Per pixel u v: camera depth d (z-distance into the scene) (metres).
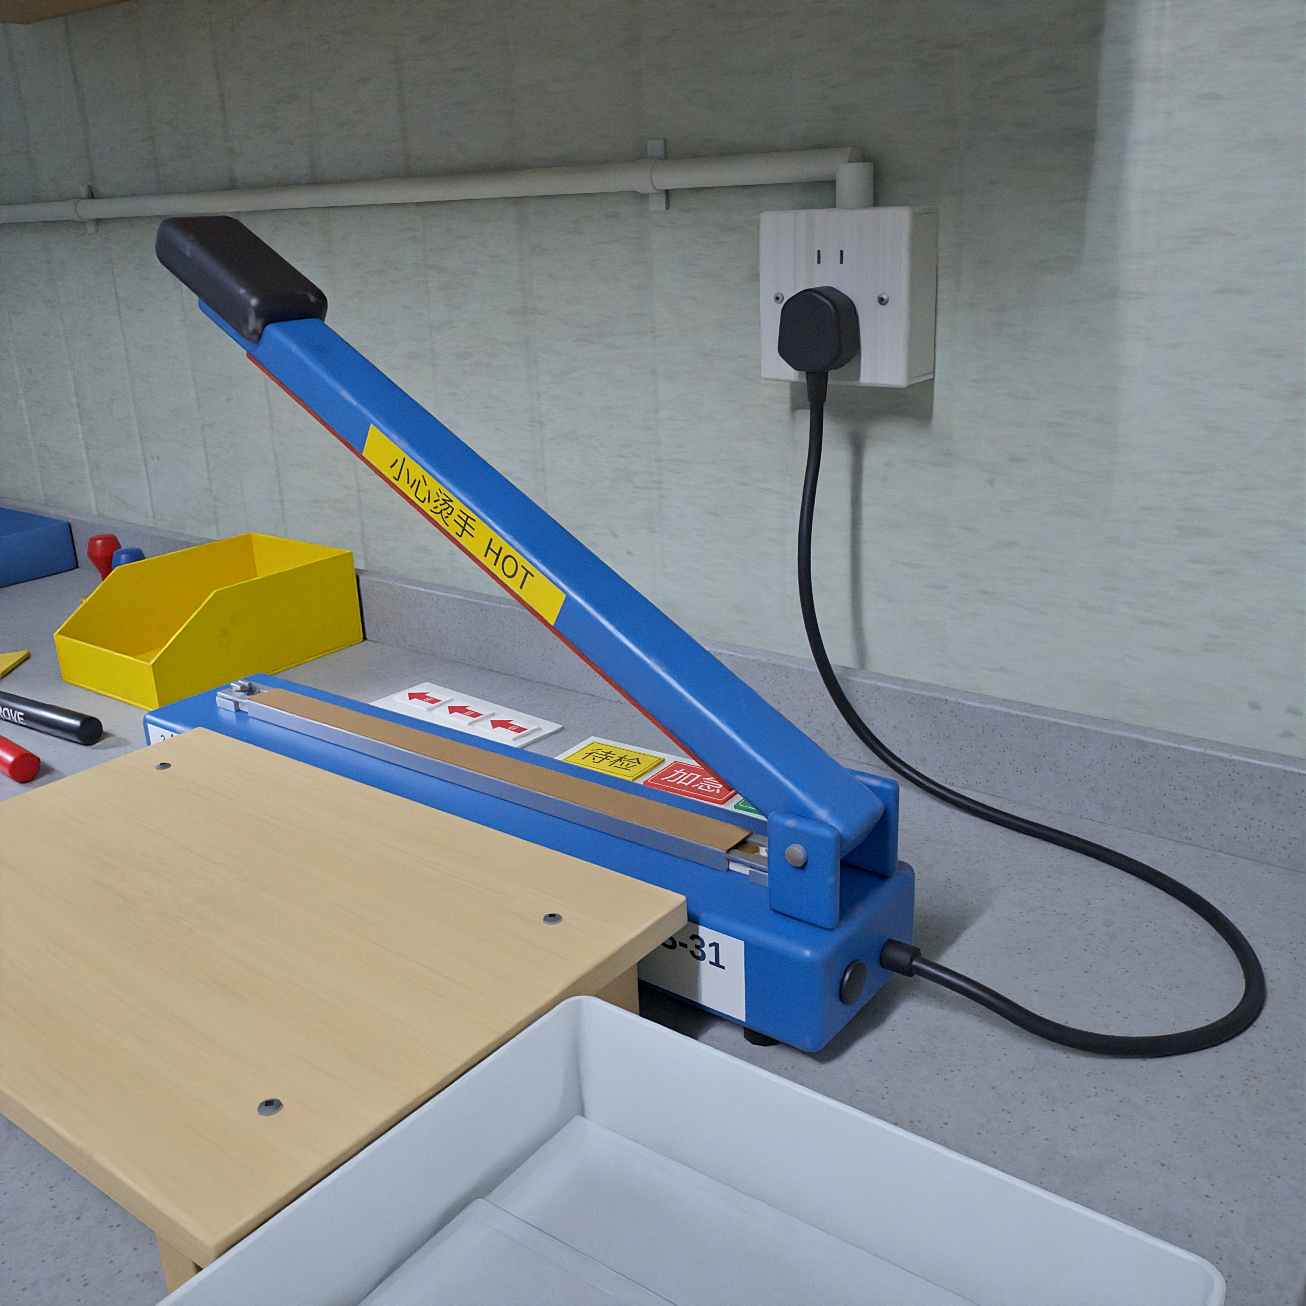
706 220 0.712
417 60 0.808
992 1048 0.469
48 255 1.135
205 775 0.577
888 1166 0.348
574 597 0.496
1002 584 0.666
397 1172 0.354
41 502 1.270
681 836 0.505
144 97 0.987
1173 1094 0.441
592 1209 0.396
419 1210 0.364
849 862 0.494
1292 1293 0.360
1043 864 0.595
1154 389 0.592
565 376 0.807
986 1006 0.463
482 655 0.877
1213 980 0.503
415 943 0.437
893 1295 0.359
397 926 0.448
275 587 0.876
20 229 1.150
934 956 0.527
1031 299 0.615
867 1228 0.359
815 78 0.650
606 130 0.736
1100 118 0.573
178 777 0.576
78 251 1.103
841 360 0.631
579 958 0.424
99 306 1.107
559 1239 0.385
